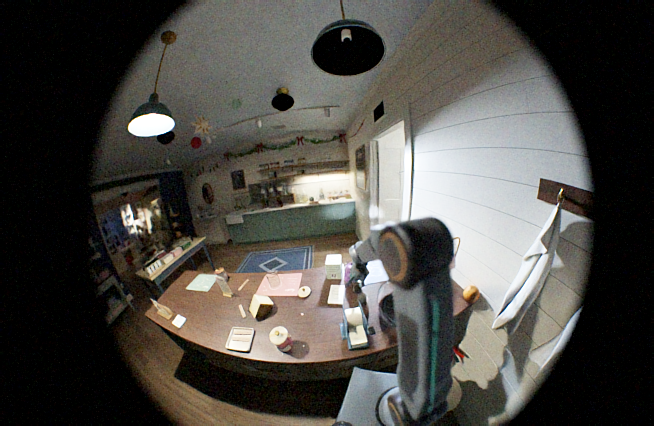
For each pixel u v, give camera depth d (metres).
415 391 0.108
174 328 0.311
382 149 1.880
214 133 1.718
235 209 3.348
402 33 0.463
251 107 1.407
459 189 0.603
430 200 0.868
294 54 0.705
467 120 0.435
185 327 0.356
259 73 0.822
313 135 3.184
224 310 0.554
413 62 0.613
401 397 0.139
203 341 0.339
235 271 2.190
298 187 3.540
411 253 0.142
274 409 0.453
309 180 3.547
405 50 0.604
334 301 0.660
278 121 2.153
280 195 3.298
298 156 3.304
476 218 0.507
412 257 0.141
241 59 0.562
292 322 0.553
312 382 0.735
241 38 0.364
